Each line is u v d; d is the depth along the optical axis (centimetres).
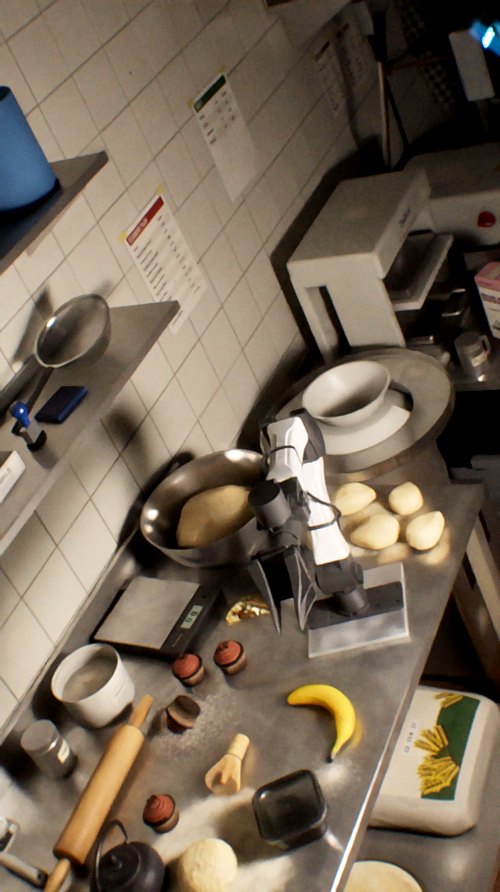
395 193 323.9
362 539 241.9
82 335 241.2
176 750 219.0
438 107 444.8
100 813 208.8
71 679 237.3
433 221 340.5
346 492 253.8
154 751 221.0
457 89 432.6
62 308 239.8
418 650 215.9
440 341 322.4
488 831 259.0
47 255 248.3
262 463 205.4
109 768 214.2
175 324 287.5
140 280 276.4
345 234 315.4
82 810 208.0
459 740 267.8
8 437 224.0
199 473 272.7
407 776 265.8
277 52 338.6
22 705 233.7
